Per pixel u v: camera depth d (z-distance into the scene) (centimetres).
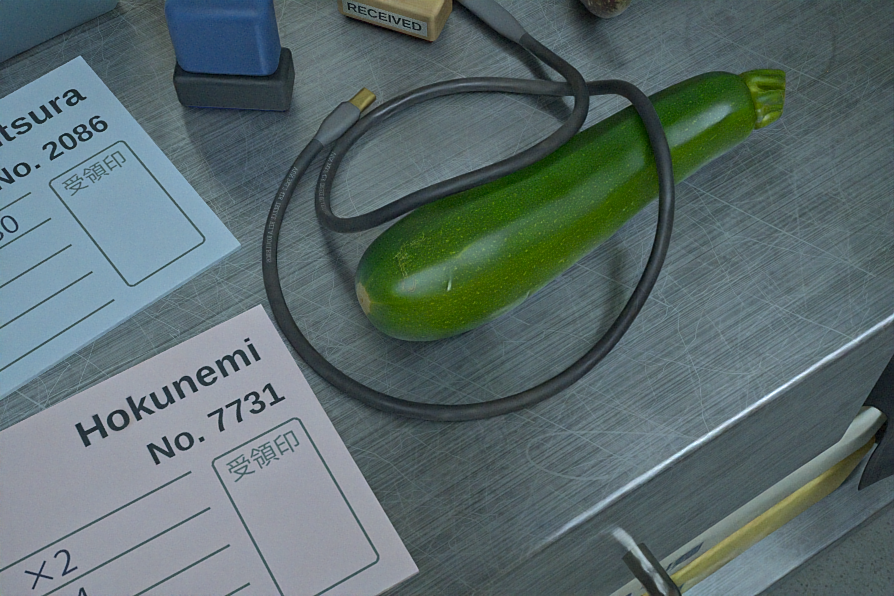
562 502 48.1
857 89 57.6
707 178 55.3
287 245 53.7
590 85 55.2
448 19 59.7
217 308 52.2
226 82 55.2
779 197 54.8
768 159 55.7
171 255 53.2
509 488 48.4
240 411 49.7
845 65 58.2
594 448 49.2
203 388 50.2
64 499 48.0
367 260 48.0
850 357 51.9
